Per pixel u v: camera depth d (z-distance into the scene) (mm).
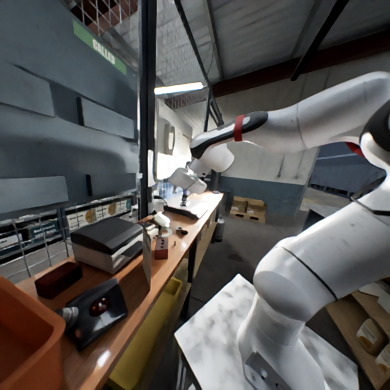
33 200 368
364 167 7357
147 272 398
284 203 3592
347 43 2494
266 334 316
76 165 469
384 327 712
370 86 188
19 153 345
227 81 3317
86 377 220
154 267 459
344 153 9007
